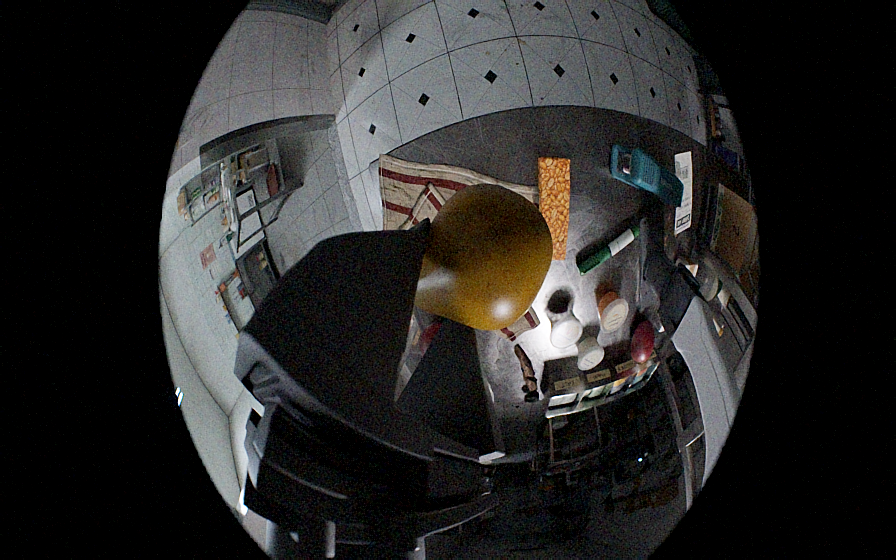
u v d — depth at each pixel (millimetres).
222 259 1050
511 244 64
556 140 177
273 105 410
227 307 1121
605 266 229
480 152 208
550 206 201
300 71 510
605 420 2289
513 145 195
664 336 244
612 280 235
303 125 727
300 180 1301
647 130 114
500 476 5812
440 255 73
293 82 493
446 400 75
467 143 206
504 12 505
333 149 1106
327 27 526
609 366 300
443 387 80
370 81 835
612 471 1703
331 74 789
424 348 309
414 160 229
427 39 672
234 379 934
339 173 1199
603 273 235
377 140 1039
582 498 2431
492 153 206
